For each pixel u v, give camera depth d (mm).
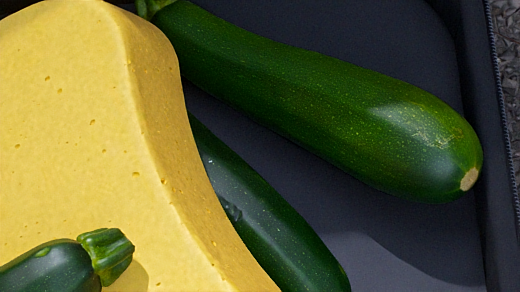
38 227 563
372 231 636
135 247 545
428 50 680
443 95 667
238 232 599
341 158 613
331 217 642
